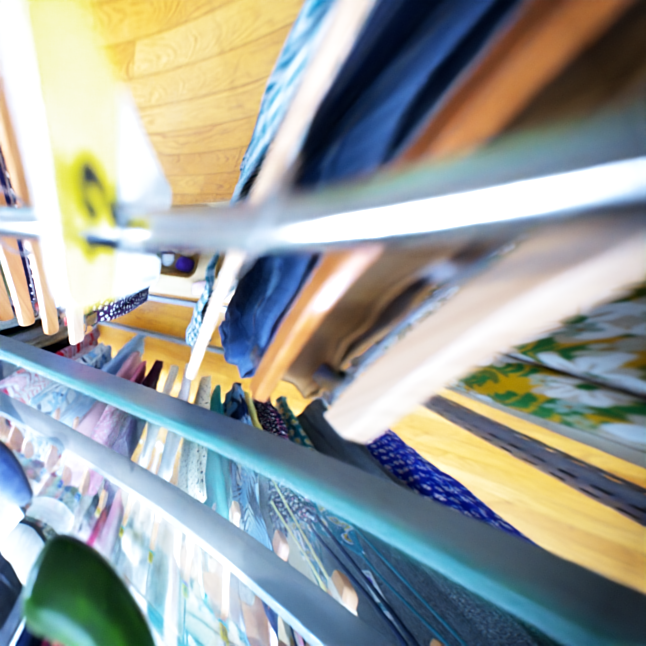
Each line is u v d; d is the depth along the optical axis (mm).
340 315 225
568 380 276
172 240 108
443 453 1141
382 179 78
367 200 78
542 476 1072
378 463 581
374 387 175
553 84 167
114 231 110
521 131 170
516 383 295
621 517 1063
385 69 187
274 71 227
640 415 251
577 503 1080
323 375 223
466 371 148
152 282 216
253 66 870
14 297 331
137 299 533
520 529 1184
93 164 83
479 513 514
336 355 218
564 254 78
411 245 84
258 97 882
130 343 1193
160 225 106
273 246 93
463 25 146
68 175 72
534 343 291
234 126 926
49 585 183
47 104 61
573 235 133
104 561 211
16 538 330
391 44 212
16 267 318
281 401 870
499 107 116
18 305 340
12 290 325
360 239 84
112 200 101
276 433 706
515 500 1138
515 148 72
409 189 76
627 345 262
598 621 181
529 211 74
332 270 150
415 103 181
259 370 220
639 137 68
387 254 207
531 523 1159
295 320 174
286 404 851
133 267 151
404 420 1130
